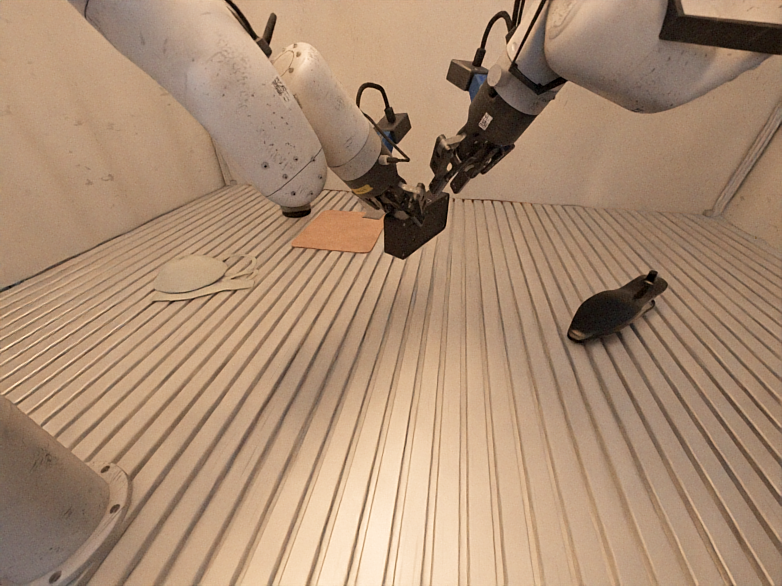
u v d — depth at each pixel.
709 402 0.438
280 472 0.356
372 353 0.507
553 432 0.397
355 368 0.497
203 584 0.278
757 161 0.905
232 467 0.360
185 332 0.546
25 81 0.650
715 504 0.333
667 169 0.971
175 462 0.375
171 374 0.478
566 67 0.240
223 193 1.169
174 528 0.312
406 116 0.440
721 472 0.358
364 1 0.870
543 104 0.340
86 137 0.763
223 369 0.479
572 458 0.371
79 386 0.451
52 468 0.265
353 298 0.630
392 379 0.466
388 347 0.519
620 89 0.251
